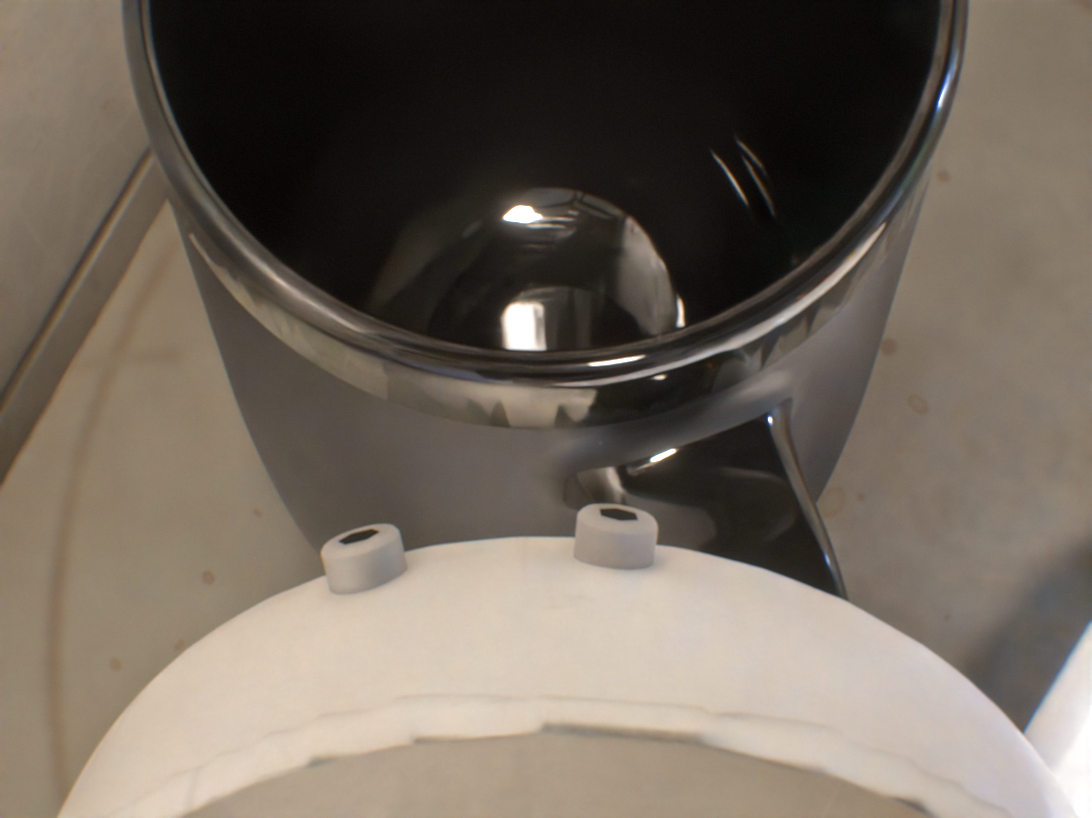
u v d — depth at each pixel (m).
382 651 0.122
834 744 0.088
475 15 0.275
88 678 0.279
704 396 0.193
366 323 0.185
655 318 0.290
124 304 0.300
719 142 0.283
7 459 0.528
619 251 0.293
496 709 0.087
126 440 0.292
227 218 0.189
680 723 0.086
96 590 0.284
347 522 0.233
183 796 0.088
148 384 0.295
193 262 0.211
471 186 0.292
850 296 0.196
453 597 0.128
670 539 0.193
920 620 0.281
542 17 0.278
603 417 0.191
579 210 0.293
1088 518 0.286
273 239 0.268
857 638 0.131
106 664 0.280
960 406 0.293
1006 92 0.313
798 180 0.273
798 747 0.087
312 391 0.203
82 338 0.543
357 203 0.284
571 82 0.287
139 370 0.296
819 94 0.254
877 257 0.195
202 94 0.222
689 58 0.277
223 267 0.193
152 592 0.284
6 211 0.476
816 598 0.135
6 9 0.442
